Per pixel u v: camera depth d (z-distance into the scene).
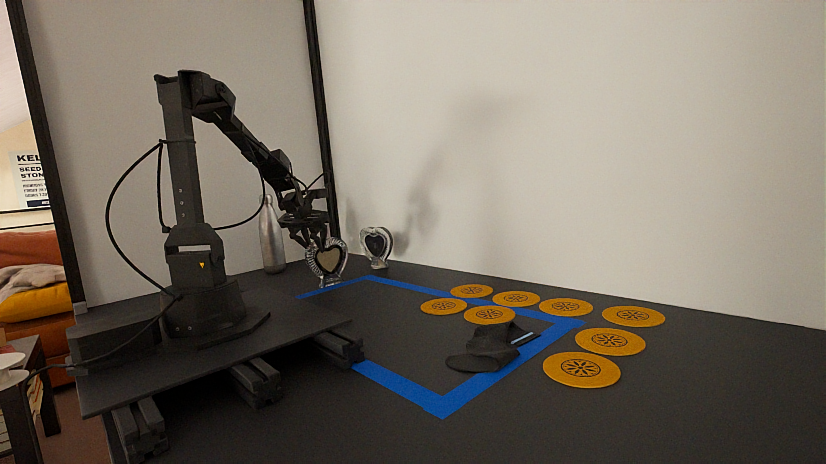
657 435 0.427
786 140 0.621
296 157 1.515
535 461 0.405
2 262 2.415
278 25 1.443
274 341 0.650
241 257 1.401
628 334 0.662
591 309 0.784
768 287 0.666
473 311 0.829
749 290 0.685
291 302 0.851
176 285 0.721
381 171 1.366
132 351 0.631
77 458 1.617
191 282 0.712
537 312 0.800
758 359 0.557
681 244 0.748
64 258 1.068
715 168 0.692
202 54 1.286
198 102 0.697
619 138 0.797
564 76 0.857
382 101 1.304
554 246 0.939
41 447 1.712
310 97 1.539
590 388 0.523
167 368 0.585
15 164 4.335
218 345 0.654
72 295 1.082
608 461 0.397
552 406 0.492
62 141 1.075
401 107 1.243
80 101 1.095
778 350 0.576
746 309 0.692
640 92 0.757
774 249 0.653
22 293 2.106
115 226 1.161
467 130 1.070
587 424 0.454
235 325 0.714
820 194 0.604
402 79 1.219
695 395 0.489
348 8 1.354
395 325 0.798
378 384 0.580
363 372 0.619
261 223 1.320
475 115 1.043
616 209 0.823
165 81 0.702
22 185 4.379
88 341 0.595
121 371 0.588
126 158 1.169
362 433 0.473
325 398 0.555
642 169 0.776
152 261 1.226
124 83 1.157
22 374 1.358
